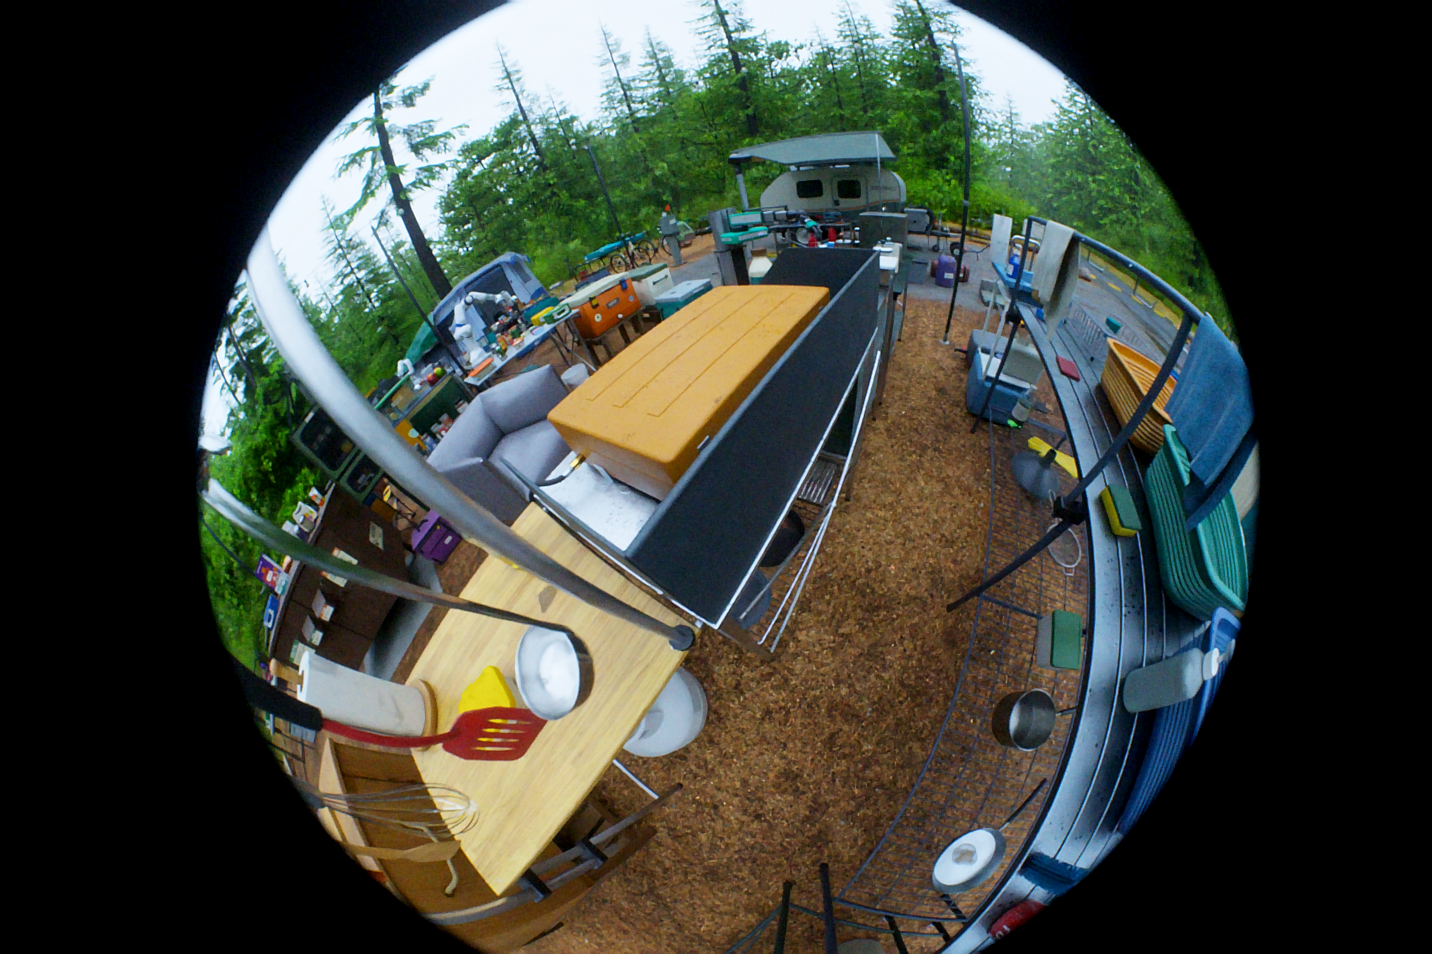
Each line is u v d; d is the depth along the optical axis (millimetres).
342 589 853
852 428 1029
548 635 226
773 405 269
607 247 7976
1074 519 355
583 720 277
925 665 817
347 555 895
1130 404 303
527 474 1209
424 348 4494
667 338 534
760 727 827
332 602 753
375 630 1053
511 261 4581
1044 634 538
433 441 1631
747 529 313
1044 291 456
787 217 1560
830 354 378
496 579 435
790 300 544
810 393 351
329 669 139
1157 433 235
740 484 263
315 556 51
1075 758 116
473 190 6996
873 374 702
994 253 922
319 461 823
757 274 770
